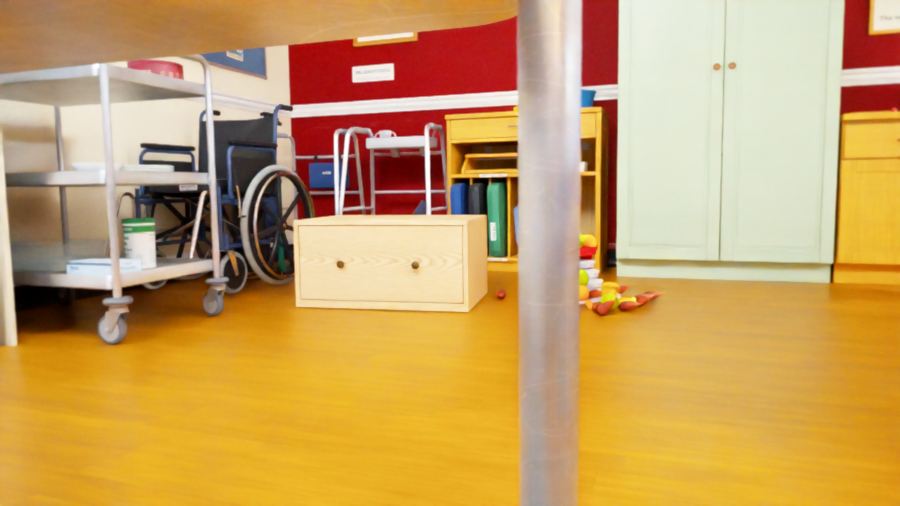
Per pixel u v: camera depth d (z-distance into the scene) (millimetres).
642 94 3274
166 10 256
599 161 3453
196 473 1110
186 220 3439
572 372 256
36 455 1195
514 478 1075
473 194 3671
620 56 3291
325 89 4426
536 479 259
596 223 3485
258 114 4194
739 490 1023
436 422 1337
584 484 1050
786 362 1750
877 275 3065
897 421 1309
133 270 2199
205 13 261
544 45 242
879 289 2918
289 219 4551
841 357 1793
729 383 1572
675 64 3208
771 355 1823
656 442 1218
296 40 310
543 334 252
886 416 1337
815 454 1155
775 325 2207
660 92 3244
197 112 3665
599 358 1815
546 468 257
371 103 4296
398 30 293
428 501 1000
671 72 3218
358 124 4366
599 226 3484
